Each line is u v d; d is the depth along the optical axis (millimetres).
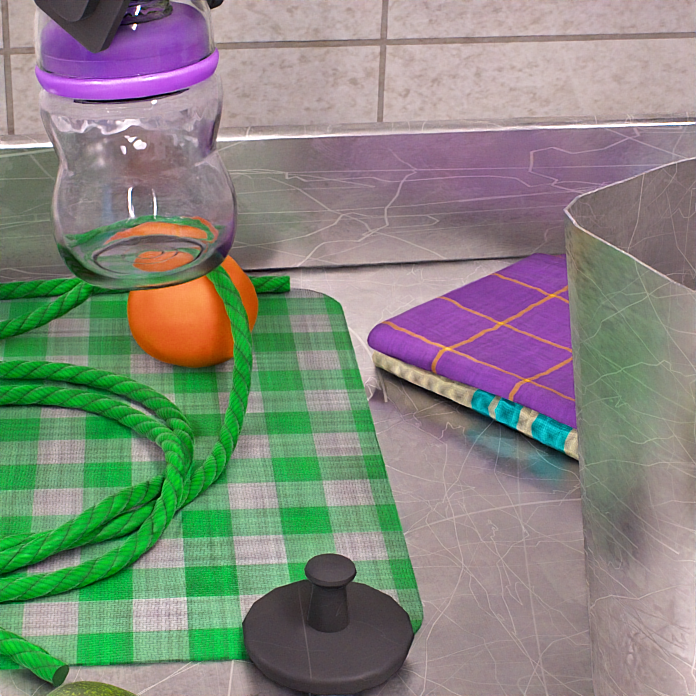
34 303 876
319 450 754
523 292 869
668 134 941
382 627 621
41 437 754
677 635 535
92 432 759
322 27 896
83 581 649
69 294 832
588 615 599
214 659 617
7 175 869
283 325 865
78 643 621
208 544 683
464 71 925
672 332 494
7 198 874
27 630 627
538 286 877
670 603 532
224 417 777
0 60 867
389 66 914
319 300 894
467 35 916
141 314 797
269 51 896
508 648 632
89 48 575
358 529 697
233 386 763
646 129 937
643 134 938
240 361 767
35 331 847
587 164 939
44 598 645
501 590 665
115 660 613
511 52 926
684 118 942
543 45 928
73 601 644
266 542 686
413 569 675
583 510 578
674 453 509
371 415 784
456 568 677
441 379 797
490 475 743
